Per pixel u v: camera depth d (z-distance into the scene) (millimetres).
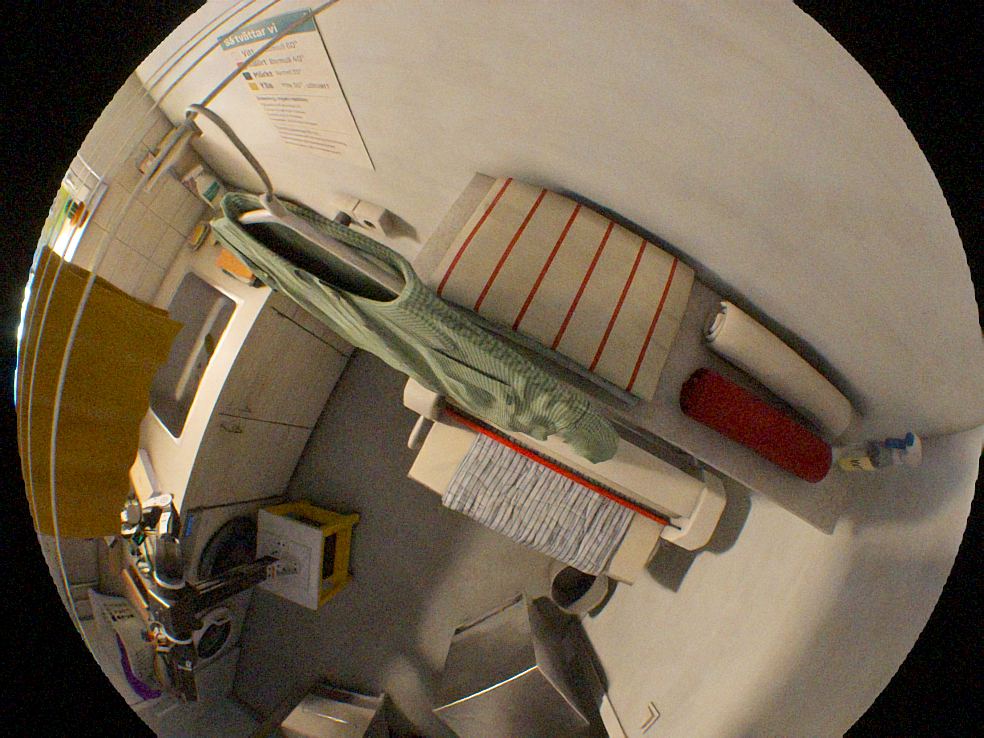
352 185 756
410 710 1608
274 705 1563
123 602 765
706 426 480
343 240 196
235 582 926
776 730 322
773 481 467
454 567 1754
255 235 287
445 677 1119
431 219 770
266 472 1456
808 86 140
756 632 614
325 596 1372
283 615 1689
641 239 467
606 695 992
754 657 561
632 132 330
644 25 189
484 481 1035
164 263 979
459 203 529
